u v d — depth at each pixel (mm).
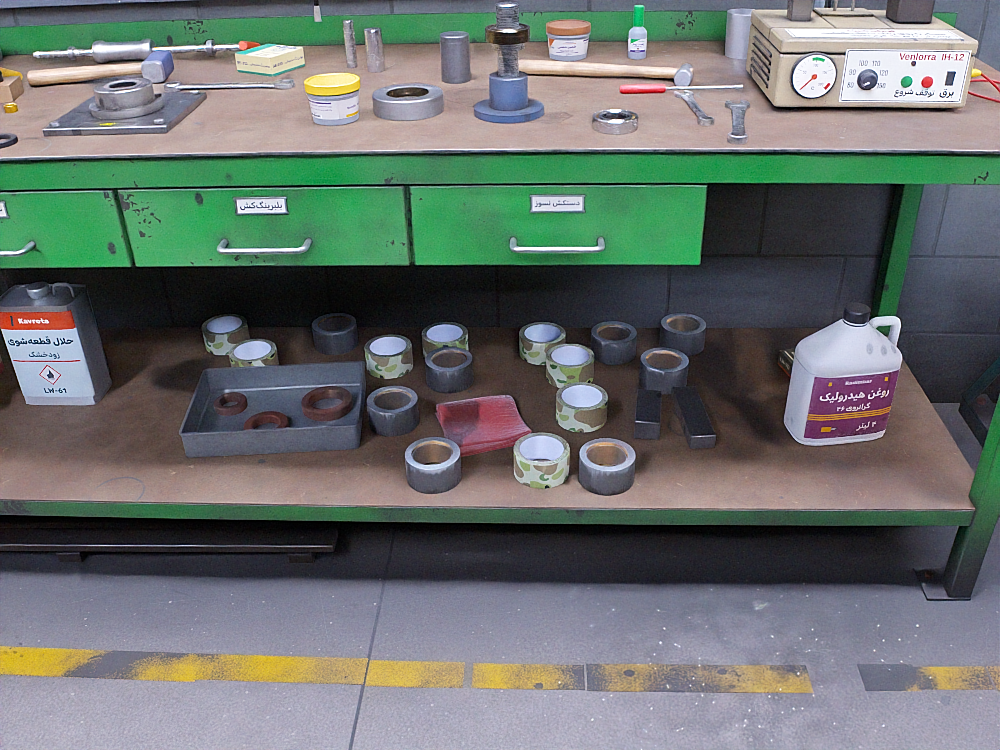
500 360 2111
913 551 1867
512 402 1918
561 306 2223
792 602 1758
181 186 1371
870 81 1390
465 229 1395
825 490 1693
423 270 2187
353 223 1397
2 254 1401
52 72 1685
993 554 1852
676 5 1854
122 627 1735
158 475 1772
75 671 1644
